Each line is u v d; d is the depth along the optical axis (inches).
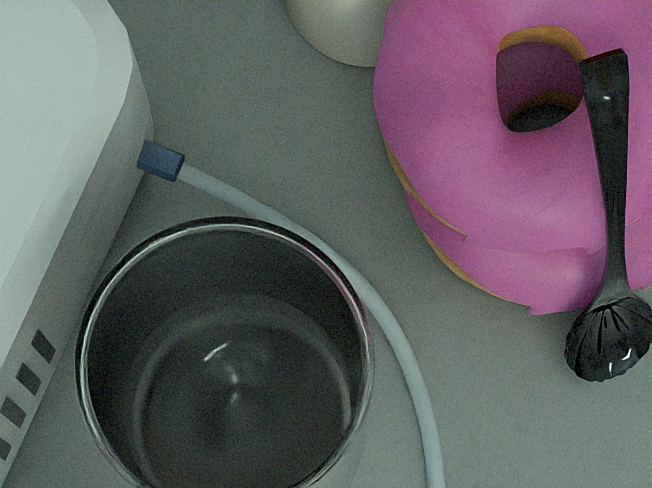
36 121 21.03
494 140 21.52
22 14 21.43
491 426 23.50
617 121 20.37
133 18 25.36
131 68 21.50
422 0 22.13
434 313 23.97
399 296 24.05
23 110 21.07
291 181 24.57
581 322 22.53
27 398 22.41
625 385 23.59
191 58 25.15
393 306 24.02
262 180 24.59
